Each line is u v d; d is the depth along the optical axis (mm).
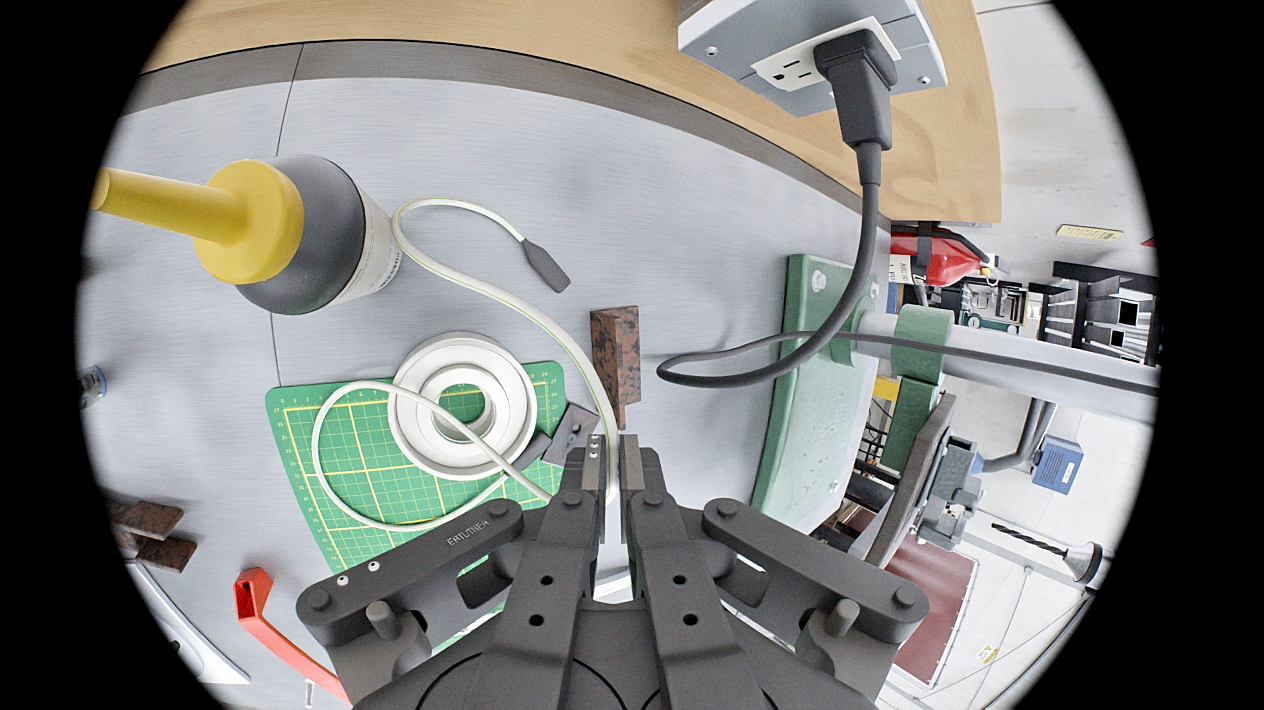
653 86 236
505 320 221
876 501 2329
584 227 237
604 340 234
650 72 215
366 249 90
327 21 101
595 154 230
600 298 253
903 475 243
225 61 79
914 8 60
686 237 282
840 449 485
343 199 72
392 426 169
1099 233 180
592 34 169
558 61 220
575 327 247
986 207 303
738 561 78
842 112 102
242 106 99
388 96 153
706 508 77
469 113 182
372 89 146
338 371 169
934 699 1586
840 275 379
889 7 63
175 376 100
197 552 100
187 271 101
